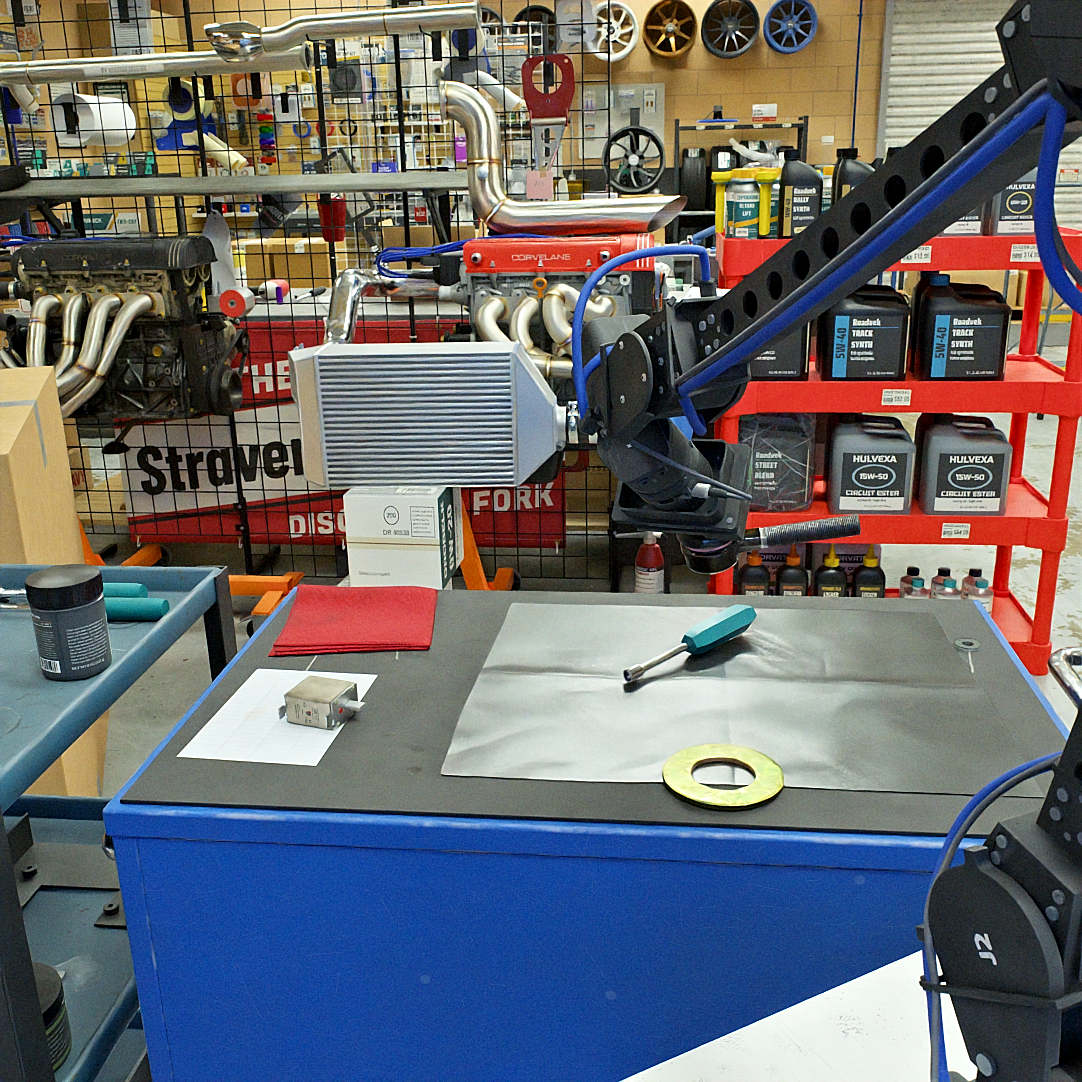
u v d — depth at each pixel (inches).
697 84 399.24
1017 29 17.27
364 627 48.67
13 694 45.62
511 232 114.60
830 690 42.43
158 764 38.49
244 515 150.68
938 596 123.39
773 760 37.39
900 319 113.46
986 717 40.28
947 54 386.38
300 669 45.40
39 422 91.13
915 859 33.60
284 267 237.80
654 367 29.36
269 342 143.38
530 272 111.25
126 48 133.82
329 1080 38.82
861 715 40.62
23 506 77.65
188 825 35.98
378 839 35.39
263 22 408.00
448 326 140.26
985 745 38.41
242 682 44.39
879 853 33.67
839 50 390.99
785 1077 25.26
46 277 123.40
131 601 52.33
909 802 35.26
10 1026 38.09
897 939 34.64
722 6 390.49
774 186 113.65
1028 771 21.13
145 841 36.46
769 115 381.54
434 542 99.44
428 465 100.52
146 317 125.37
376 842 35.43
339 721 40.64
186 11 130.93
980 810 21.81
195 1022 38.64
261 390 145.47
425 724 40.78
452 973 36.83
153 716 117.09
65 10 364.56
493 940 36.24
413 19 121.60
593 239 110.79
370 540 100.30
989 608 122.68
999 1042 20.33
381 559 100.73
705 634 45.39
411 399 98.65
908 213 18.98
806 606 50.48
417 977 37.03
